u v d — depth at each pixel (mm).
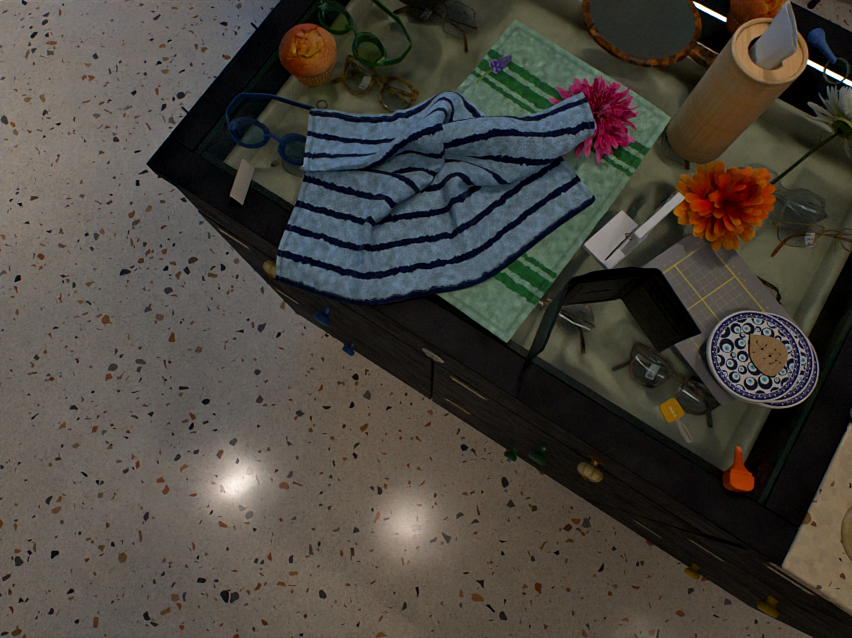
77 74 1762
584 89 702
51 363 1558
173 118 1724
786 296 799
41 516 1468
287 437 1508
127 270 1617
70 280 1612
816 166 844
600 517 1455
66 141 1711
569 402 651
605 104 694
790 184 838
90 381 1546
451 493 1472
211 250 1628
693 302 675
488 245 687
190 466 1493
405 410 1521
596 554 1436
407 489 1475
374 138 724
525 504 1464
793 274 807
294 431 1511
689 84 877
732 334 631
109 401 1534
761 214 637
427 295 694
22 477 1491
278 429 1513
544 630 1397
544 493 1470
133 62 1770
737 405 766
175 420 1521
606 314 796
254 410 1525
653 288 595
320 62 703
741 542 622
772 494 627
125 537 1455
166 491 1480
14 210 1662
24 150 1705
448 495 1471
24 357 1563
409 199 702
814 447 638
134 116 1727
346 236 693
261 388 1538
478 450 1496
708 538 759
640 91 875
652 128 725
